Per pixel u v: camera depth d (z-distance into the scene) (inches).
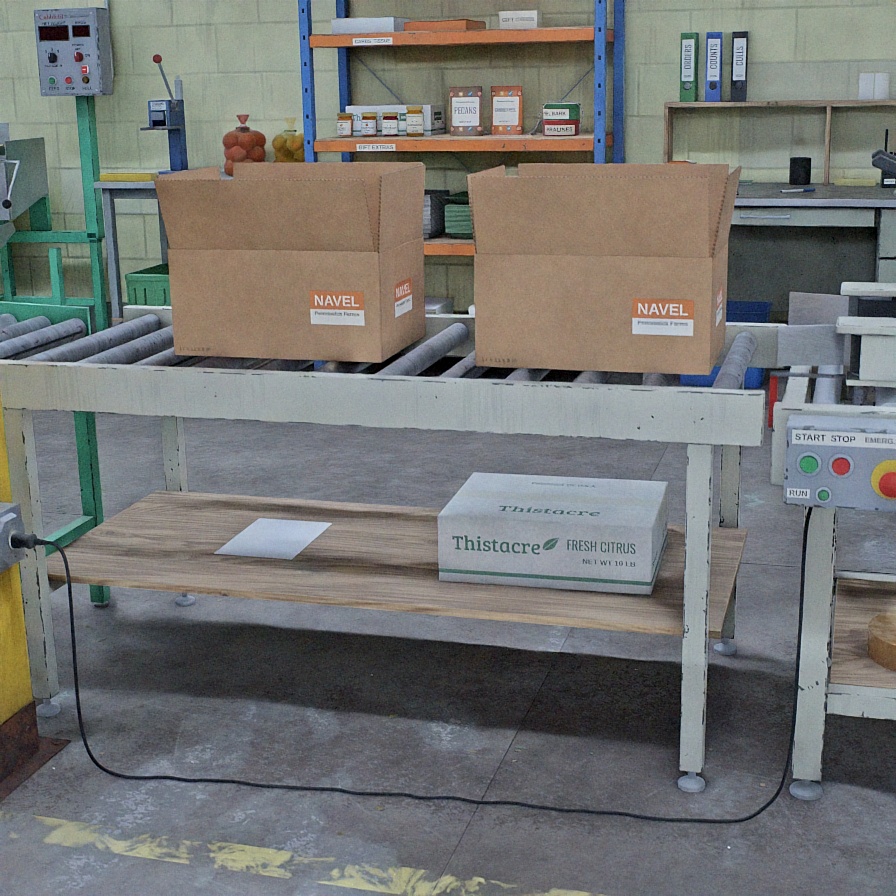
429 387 95.58
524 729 107.42
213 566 110.54
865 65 215.04
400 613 130.76
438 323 120.11
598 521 103.00
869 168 218.64
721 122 222.94
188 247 105.69
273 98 241.95
